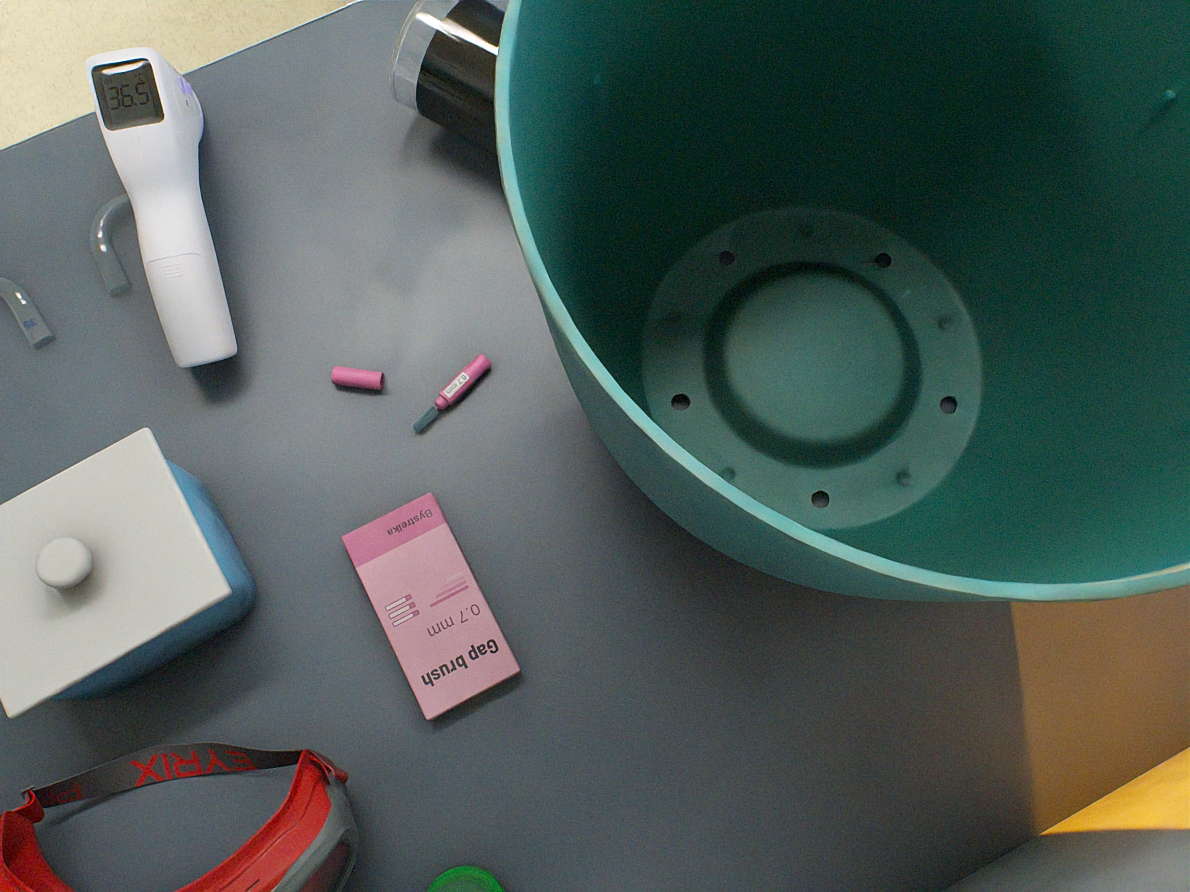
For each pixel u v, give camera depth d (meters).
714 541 0.358
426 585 0.481
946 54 0.461
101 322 0.529
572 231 0.437
